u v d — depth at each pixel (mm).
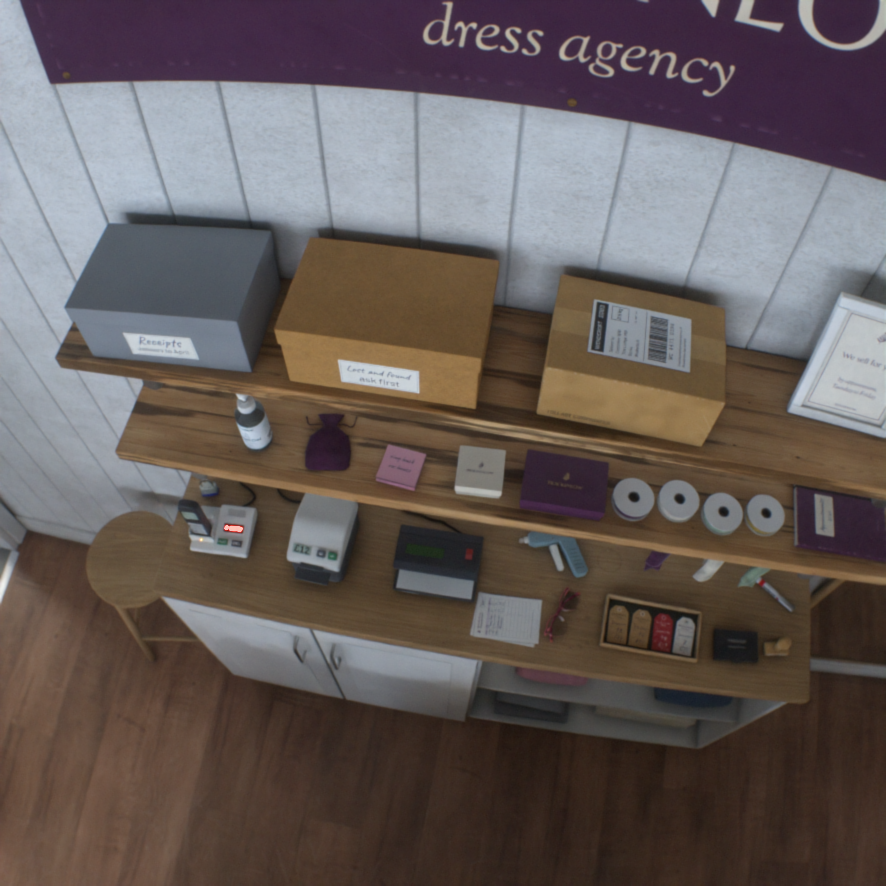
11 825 2277
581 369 1059
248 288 1119
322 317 1090
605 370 1058
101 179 1154
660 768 2415
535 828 2329
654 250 1094
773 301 1125
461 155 1014
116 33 875
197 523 1755
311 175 1091
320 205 1143
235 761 2431
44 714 2482
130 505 2390
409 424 1534
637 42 786
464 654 1722
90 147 1093
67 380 1758
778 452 1134
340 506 1760
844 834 2264
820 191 927
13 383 1824
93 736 2452
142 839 2287
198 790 2378
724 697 2011
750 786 2370
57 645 2609
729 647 1694
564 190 1033
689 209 1012
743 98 815
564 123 934
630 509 1421
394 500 1454
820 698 2510
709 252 1072
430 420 1184
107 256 1161
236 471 1483
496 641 1728
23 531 2807
